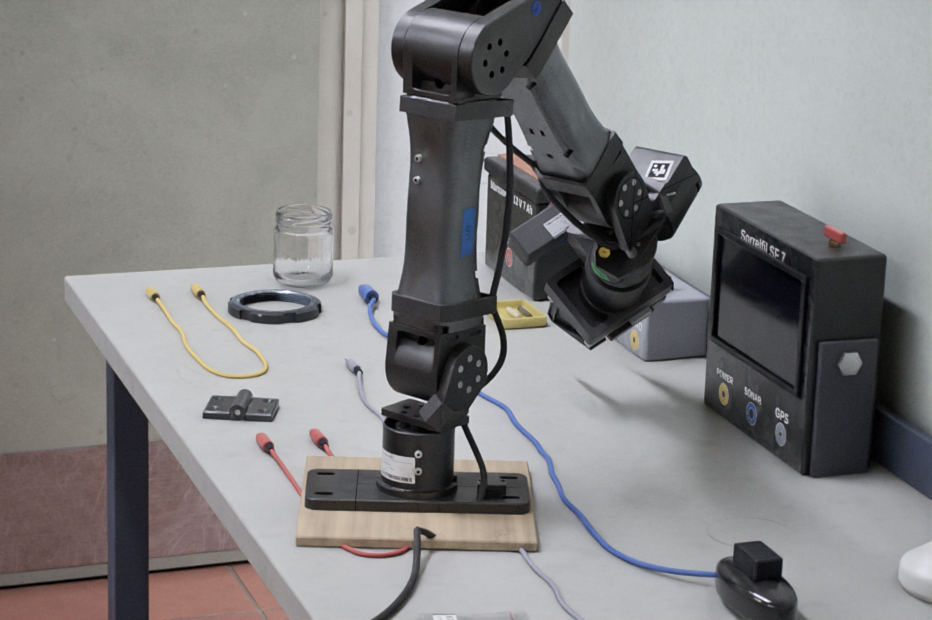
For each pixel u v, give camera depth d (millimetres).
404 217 4138
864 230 2286
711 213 2594
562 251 2728
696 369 2513
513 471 2176
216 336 2569
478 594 1931
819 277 2165
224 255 3935
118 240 3867
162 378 2428
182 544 4041
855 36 2279
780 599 1868
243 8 3838
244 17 3842
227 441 2256
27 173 3787
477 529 2038
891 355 2253
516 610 1903
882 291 2191
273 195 3937
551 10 2047
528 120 2129
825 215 2356
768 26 2444
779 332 2236
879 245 2261
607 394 2425
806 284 2178
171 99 3836
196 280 2773
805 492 2176
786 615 1864
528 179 2736
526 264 2320
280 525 2059
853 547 2052
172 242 3899
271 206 3941
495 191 2824
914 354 2214
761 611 1870
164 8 3794
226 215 3918
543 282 2730
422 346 2064
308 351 2529
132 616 2836
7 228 3799
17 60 3736
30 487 3923
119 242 3868
